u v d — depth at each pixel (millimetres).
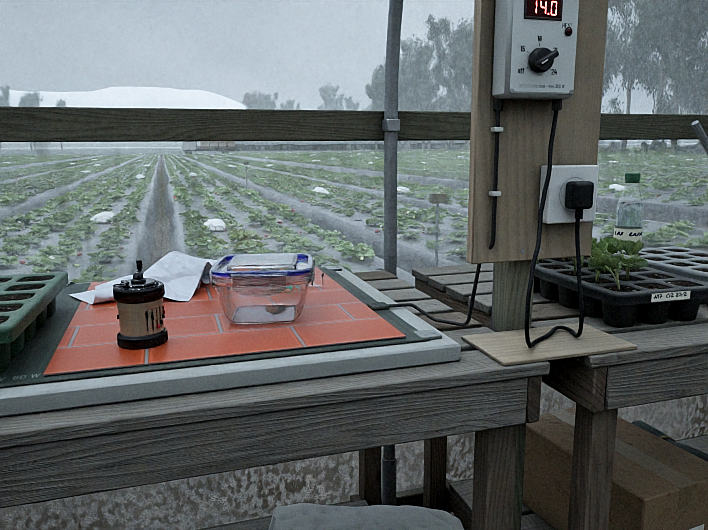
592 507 928
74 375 707
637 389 883
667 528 1130
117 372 716
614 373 864
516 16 787
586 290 1009
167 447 687
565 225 921
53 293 892
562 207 883
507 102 854
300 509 1270
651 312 985
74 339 830
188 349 786
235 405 699
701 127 1660
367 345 808
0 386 680
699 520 1166
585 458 922
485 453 861
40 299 819
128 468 678
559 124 886
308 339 823
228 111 1333
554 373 947
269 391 731
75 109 1242
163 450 686
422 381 768
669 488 1125
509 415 822
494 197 865
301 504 1291
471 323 1005
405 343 826
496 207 869
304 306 994
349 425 751
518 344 879
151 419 672
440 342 829
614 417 908
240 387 741
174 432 686
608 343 881
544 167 879
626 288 994
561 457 1283
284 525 1228
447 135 1500
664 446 1281
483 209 874
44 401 673
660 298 959
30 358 765
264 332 856
